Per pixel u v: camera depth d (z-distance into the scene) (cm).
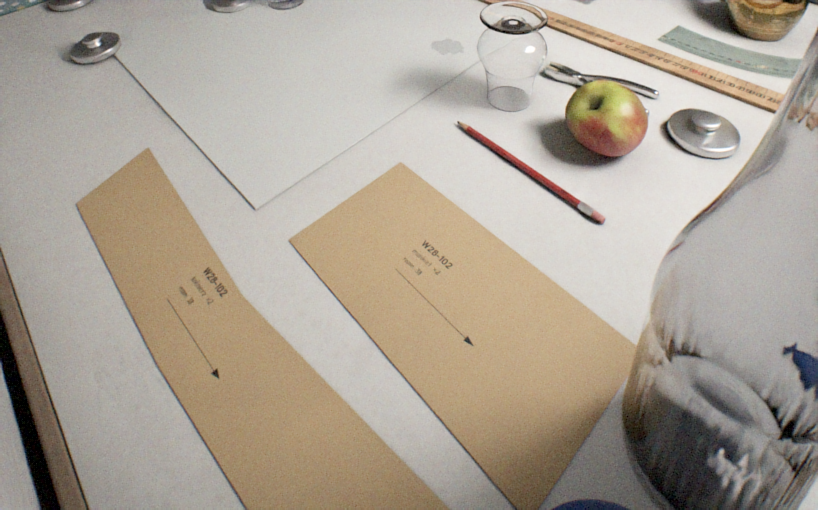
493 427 33.5
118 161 56.1
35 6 89.5
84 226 48.9
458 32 74.8
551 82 64.1
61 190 52.9
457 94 63.0
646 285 41.2
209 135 58.6
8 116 63.7
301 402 35.2
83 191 52.7
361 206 49.1
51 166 56.0
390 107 61.2
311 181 52.3
